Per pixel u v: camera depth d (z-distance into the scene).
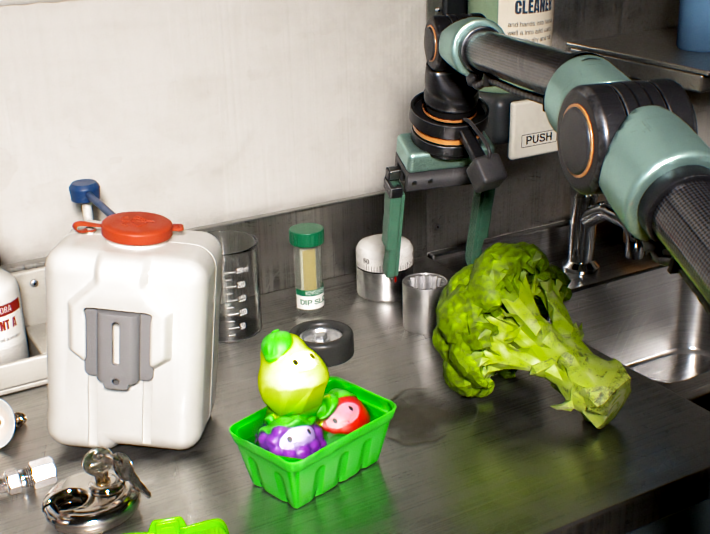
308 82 1.102
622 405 0.865
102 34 0.977
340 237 1.168
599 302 1.281
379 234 1.132
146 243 0.790
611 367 0.843
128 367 0.792
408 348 1.010
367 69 1.133
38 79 0.961
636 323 1.322
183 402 0.815
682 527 0.835
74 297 0.784
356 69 1.126
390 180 0.948
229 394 0.932
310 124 1.119
